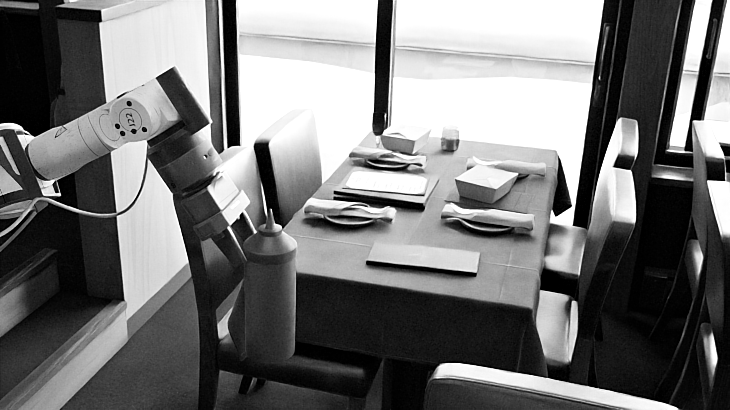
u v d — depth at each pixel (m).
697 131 2.882
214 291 2.341
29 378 2.696
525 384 1.445
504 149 3.202
